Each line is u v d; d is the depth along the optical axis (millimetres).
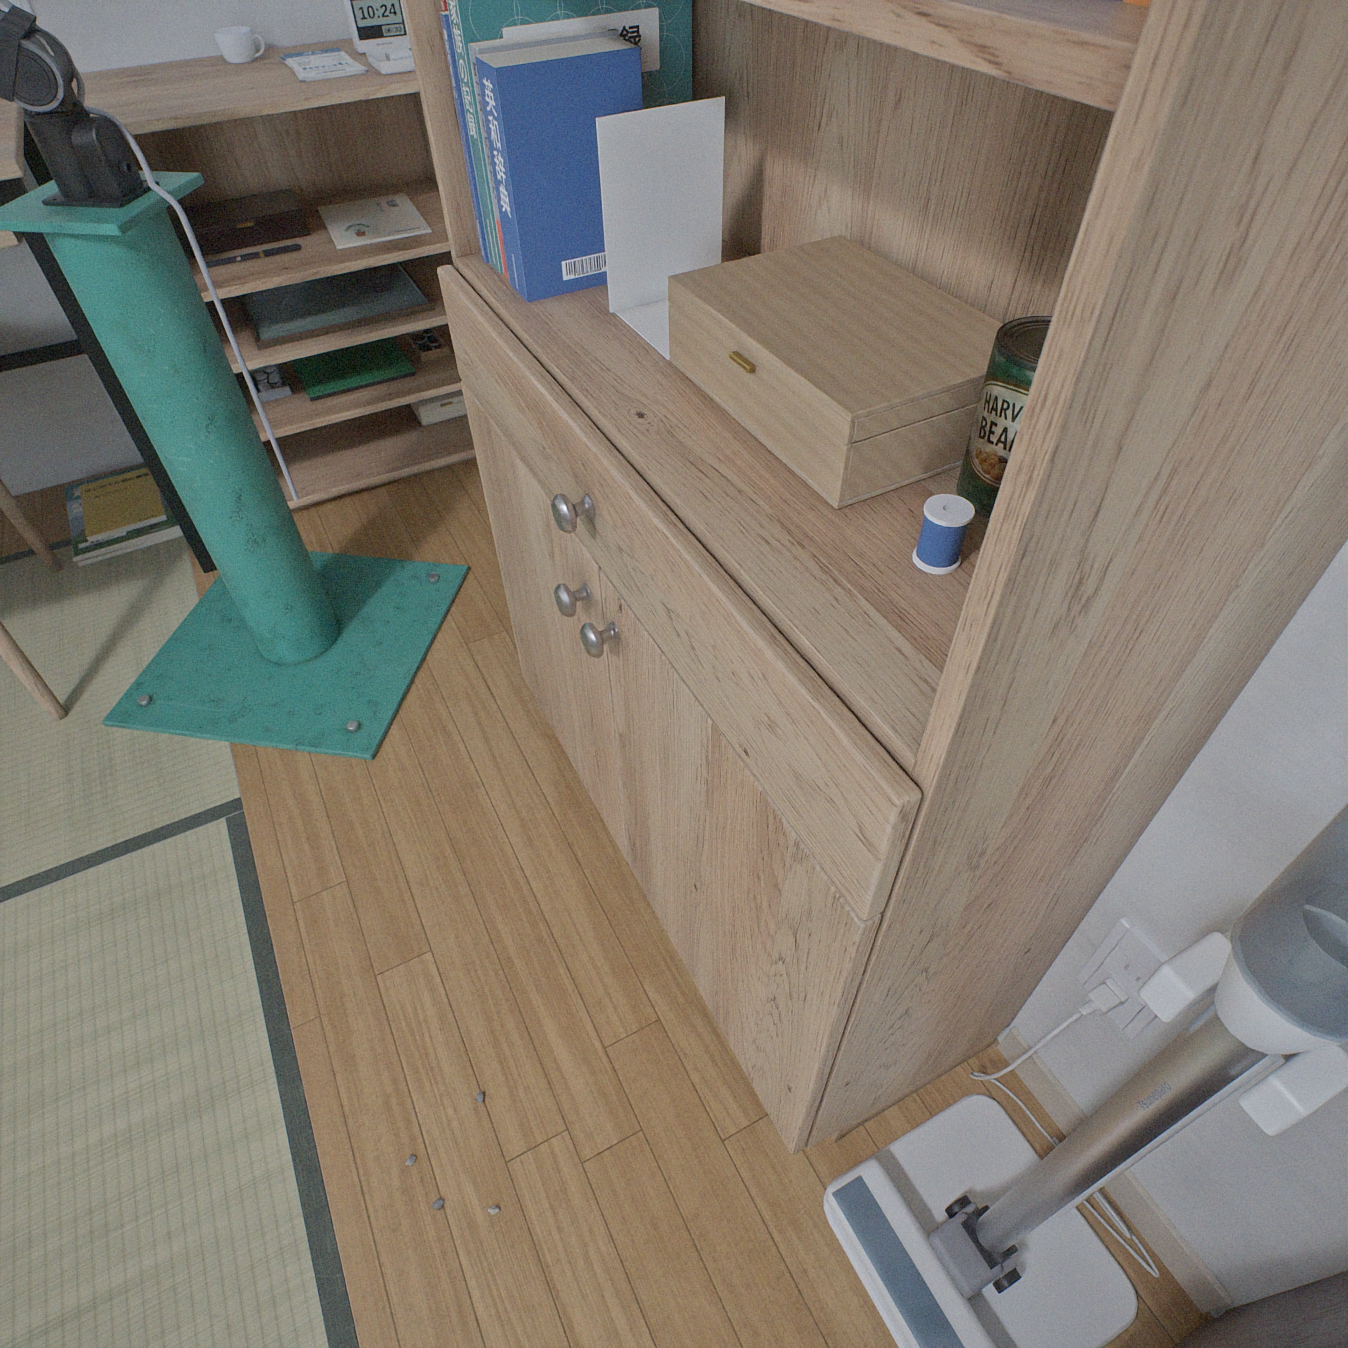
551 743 1368
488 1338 852
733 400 669
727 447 651
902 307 643
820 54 705
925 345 601
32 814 1300
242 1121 995
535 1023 1064
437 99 817
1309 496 421
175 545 1747
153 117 1285
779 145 794
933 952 641
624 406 696
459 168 864
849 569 550
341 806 1295
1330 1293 645
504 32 751
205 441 1178
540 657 1192
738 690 576
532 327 799
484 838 1250
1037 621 373
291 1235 916
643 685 778
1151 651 456
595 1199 932
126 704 1433
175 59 1547
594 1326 856
